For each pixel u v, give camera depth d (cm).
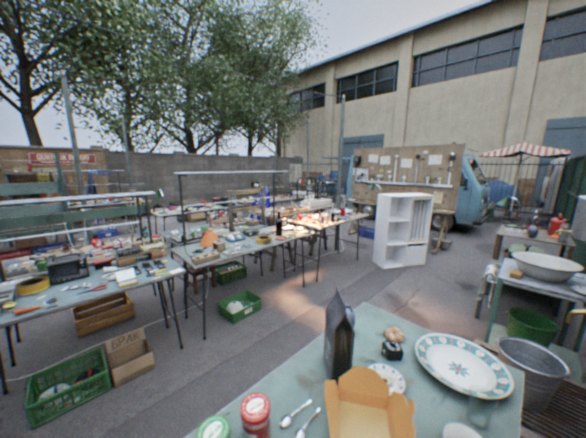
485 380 88.2
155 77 853.2
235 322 234.7
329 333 87.8
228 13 1026.6
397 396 73.1
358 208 549.3
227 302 258.2
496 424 73.3
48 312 131.3
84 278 168.7
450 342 104.5
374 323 122.1
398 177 473.0
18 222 164.4
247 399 68.9
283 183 1287.0
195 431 71.5
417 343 102.3
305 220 322.1
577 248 335.3
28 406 133.6
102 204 489.6
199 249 221.7
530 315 183.1
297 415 76.5
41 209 292.2
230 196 280.2
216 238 239.6
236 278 322.1
